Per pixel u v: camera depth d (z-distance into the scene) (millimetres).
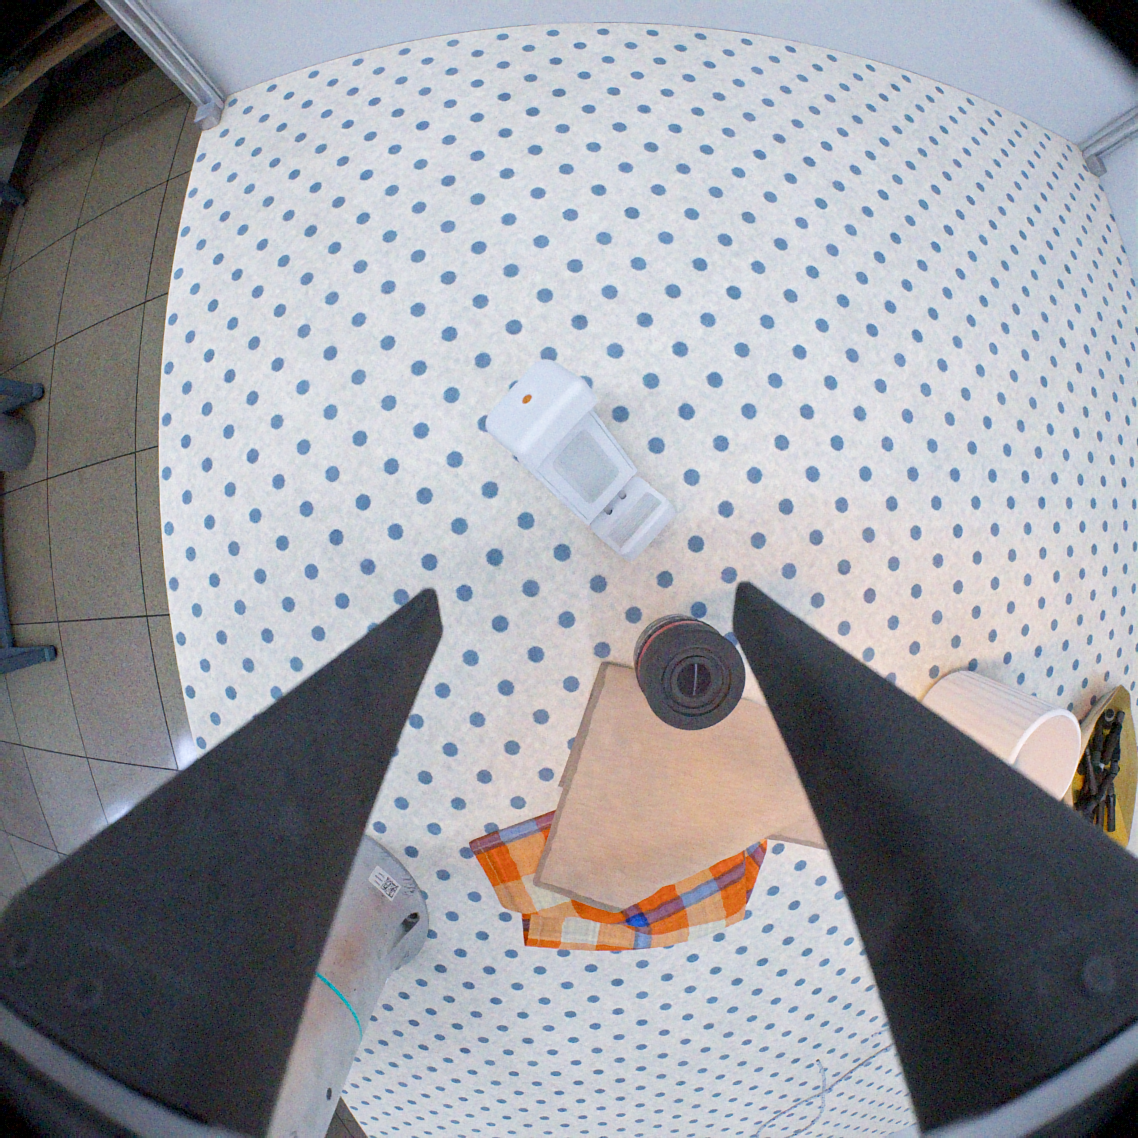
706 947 359
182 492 324
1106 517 323
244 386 317
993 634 333
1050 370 311
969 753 57
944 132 289
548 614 332
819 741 73
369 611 332
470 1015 368
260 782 59
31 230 1033
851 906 57
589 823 343
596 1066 376
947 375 314
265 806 56
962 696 294
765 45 284
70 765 1227
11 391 964
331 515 326
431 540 328
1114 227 290
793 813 325
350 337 314
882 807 55
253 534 327
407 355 316
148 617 1174
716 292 311
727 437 321
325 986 228
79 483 1136
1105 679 338
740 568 329
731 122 295
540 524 327
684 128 297
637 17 276
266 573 330
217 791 56
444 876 352
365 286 311
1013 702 254
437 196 304
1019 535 326
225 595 331
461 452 322
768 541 327
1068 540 326
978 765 55
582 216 306
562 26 284
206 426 319
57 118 968
